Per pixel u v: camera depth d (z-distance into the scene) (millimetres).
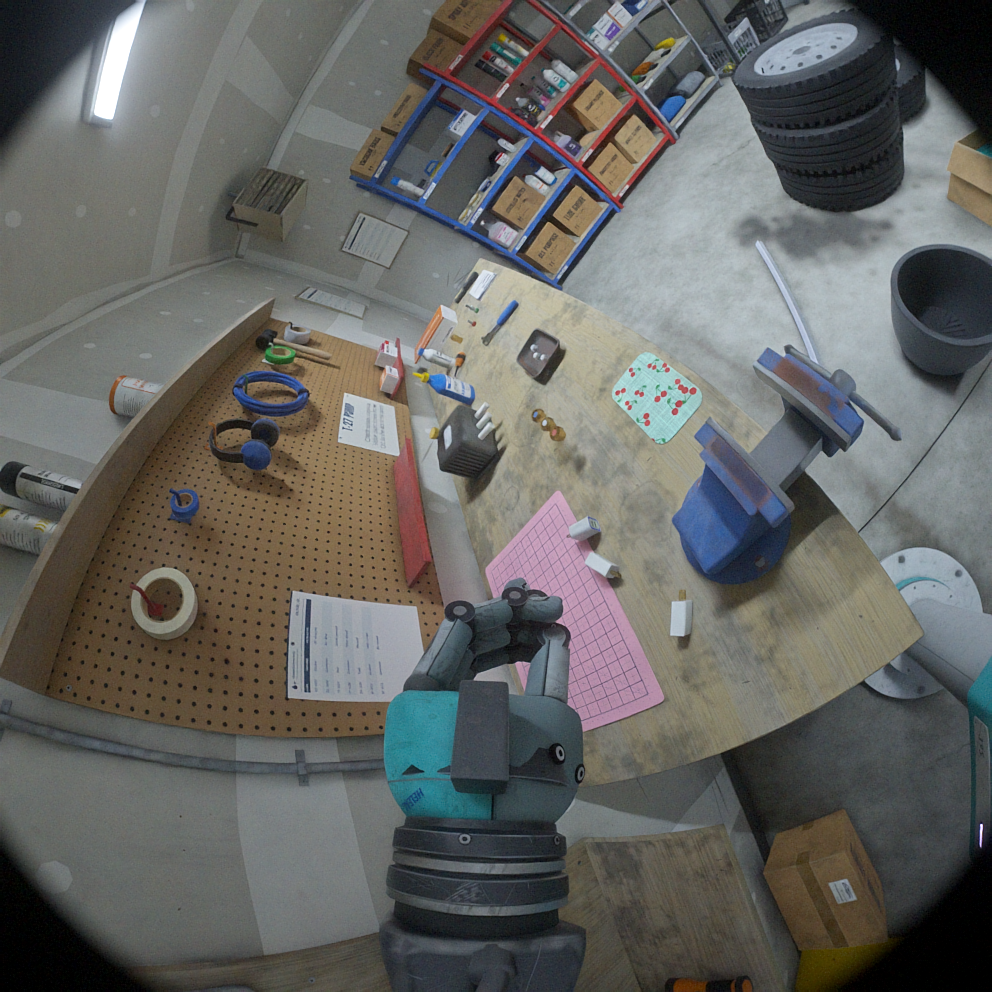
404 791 73
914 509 442
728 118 878
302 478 692
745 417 363
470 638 137
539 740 86
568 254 2065
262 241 1585
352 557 633
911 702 297
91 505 254
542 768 77
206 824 164
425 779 72
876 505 567
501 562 766
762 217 889
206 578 404
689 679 353
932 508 384
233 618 396
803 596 257
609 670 463
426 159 1535
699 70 879
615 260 1797
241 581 447
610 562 507
